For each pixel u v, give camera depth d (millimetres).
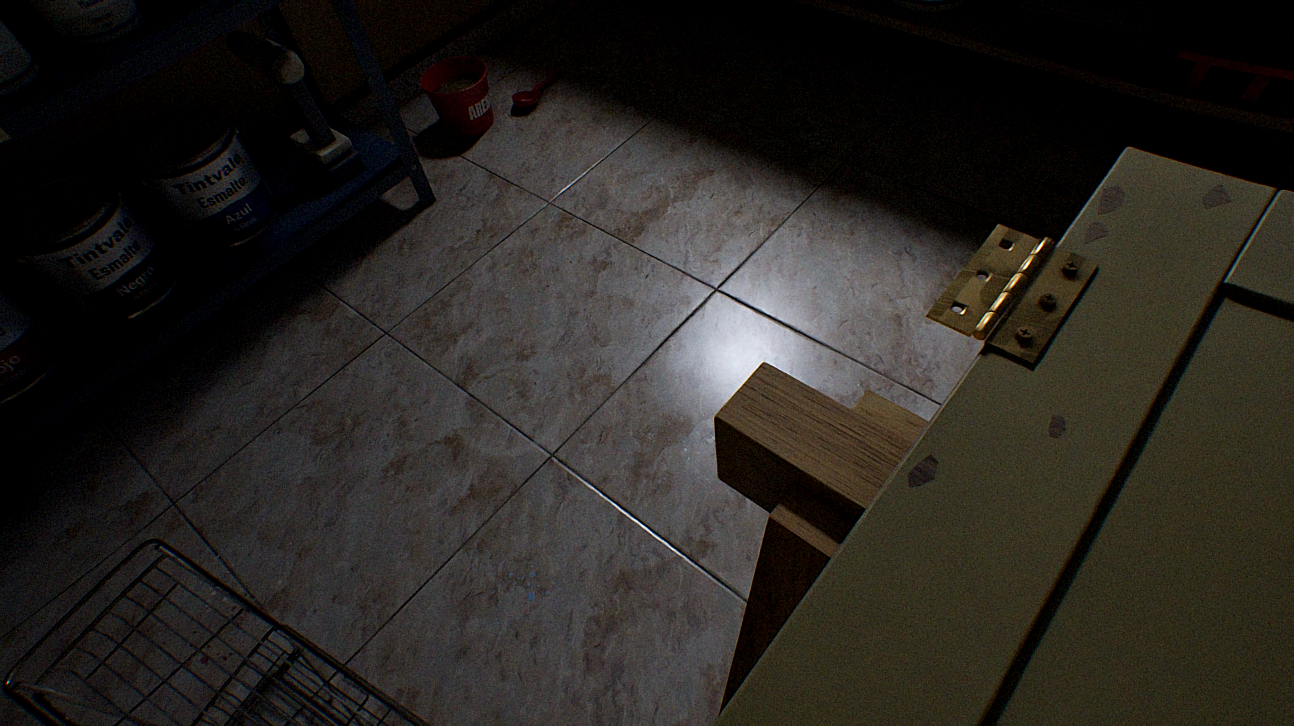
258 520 1193
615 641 1015
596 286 1428
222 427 1318
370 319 1440
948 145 1563
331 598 1099
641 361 1303
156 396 1380
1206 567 289
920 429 371
